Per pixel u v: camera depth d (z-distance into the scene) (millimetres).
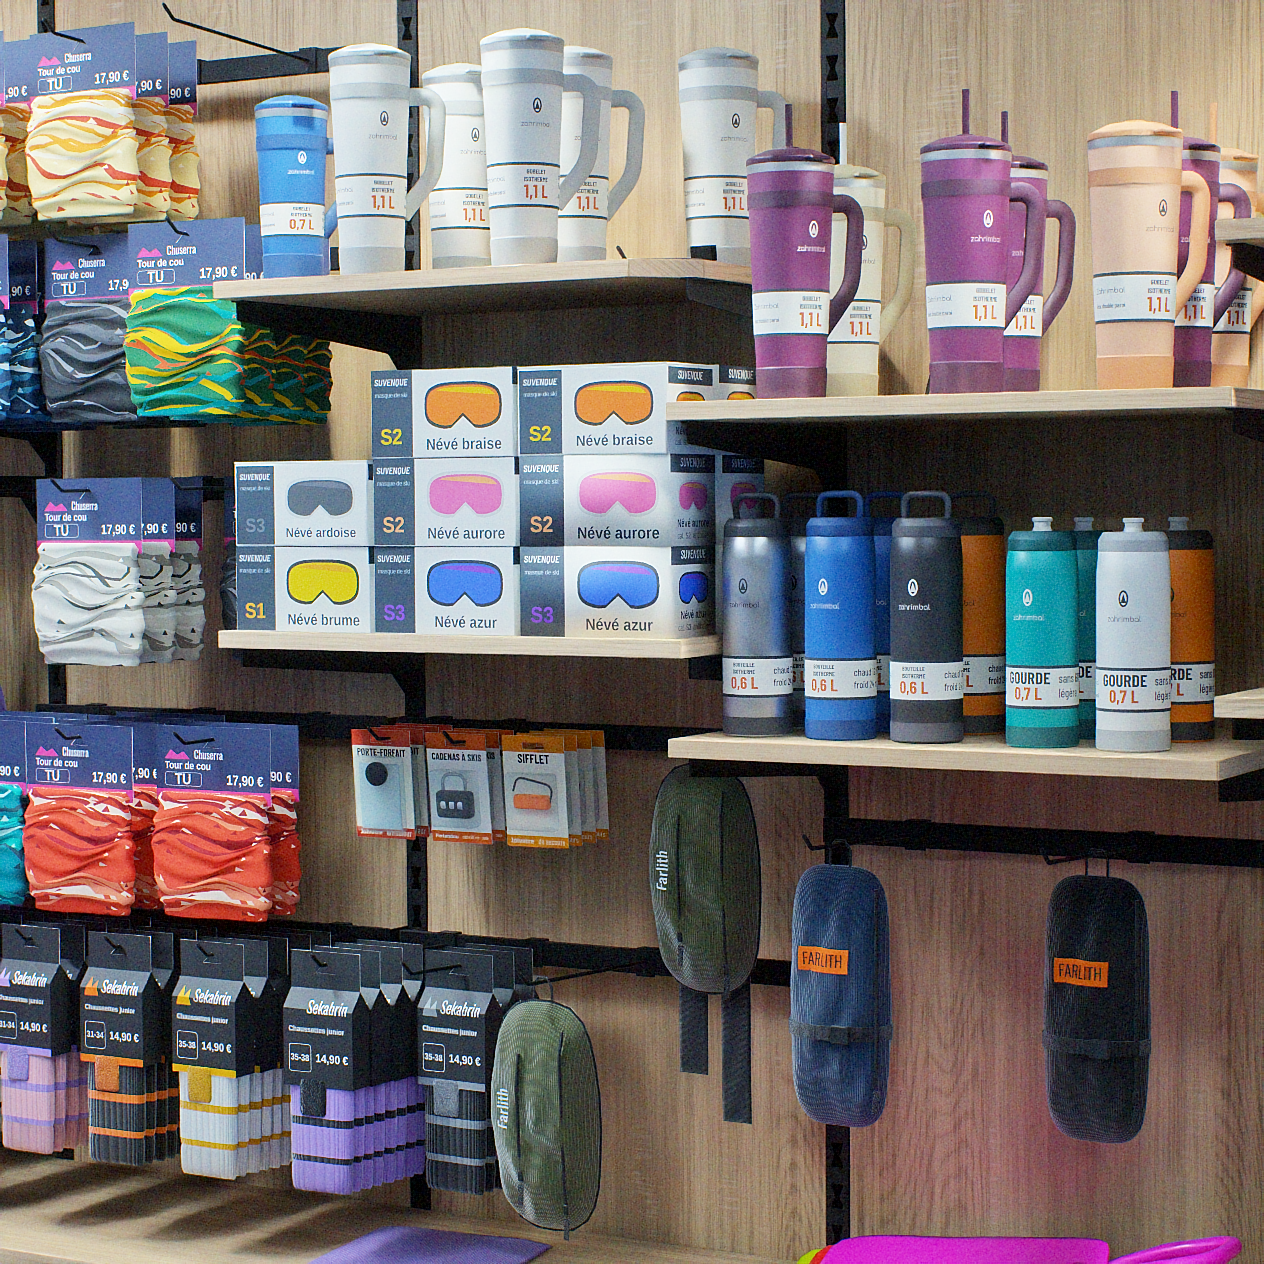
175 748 3554
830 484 3383
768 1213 3484
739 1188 3502
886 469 3362
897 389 3351
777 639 3074
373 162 3266
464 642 3188
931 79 3312
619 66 3517
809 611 3039
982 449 3301
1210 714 2976
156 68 3596
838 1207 3466
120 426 3735
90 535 3601
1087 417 3053
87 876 3573
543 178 3178
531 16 3576
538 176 3174
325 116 3387
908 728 2980
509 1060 3262
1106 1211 3266
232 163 3817
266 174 3371
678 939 3281
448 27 3638
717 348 3466
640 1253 3502
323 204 3394
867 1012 3088
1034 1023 3300
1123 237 2820
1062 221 3155
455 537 3202
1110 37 3202
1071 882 3056
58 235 3786
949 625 2975
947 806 3342
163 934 3576
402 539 3237
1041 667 2907
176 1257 3500
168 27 3861
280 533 3322
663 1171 3555
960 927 3341
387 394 3237
